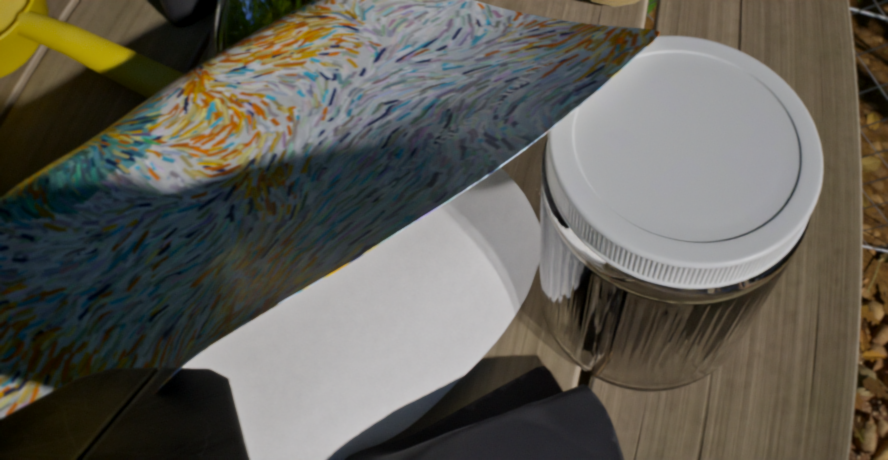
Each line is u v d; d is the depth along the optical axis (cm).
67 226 20.4
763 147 18.8
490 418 23.5
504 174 26.1
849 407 24.2
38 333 18.4
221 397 12.8
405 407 24.6
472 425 23.2
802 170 18.3
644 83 20.1
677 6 33.7
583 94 18.9
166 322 18.0
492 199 25.7
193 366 23.7
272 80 23.5
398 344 24.3
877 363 104.3
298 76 23.4
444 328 25.0
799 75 31.3
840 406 24.3
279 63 24.0
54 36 32.5
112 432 11.3
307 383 23.4
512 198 25.8
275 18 31.8
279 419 23.1
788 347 25.6
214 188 21.0
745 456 24.0
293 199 19.4
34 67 36.9
